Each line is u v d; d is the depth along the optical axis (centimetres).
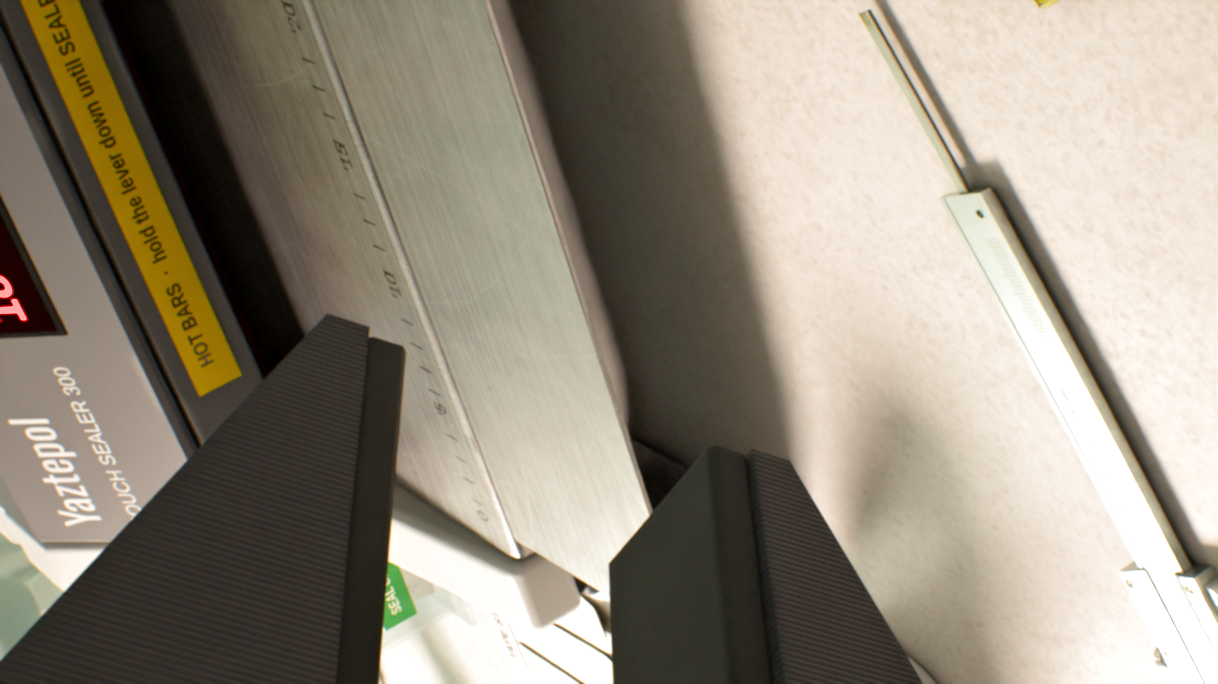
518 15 58.0
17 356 68.7
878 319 53.2
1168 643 50.3
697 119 54.2
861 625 9.5
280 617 7.9
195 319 68.4
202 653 7.6
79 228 64.5
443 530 71.4
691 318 60.7
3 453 72.0
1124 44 40.4
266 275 71.2
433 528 71.6
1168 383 45.6
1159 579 49.3
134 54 68.7
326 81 58.0
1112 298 45.4
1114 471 48.2
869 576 61.7
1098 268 45.2
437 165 55.7
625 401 67.4
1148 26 39.6
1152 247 43.4
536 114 60.6
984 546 55.7
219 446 8.6
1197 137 40.4
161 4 64.2
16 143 62.6
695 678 9.3
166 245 66.6
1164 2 38.9
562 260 53.3
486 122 52.0
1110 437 47.5
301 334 72.0
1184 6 38.5
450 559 71.4
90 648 7.4
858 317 53.9
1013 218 46.5
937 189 48.0
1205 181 41.0
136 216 65.5
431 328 63.0
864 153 49.4
